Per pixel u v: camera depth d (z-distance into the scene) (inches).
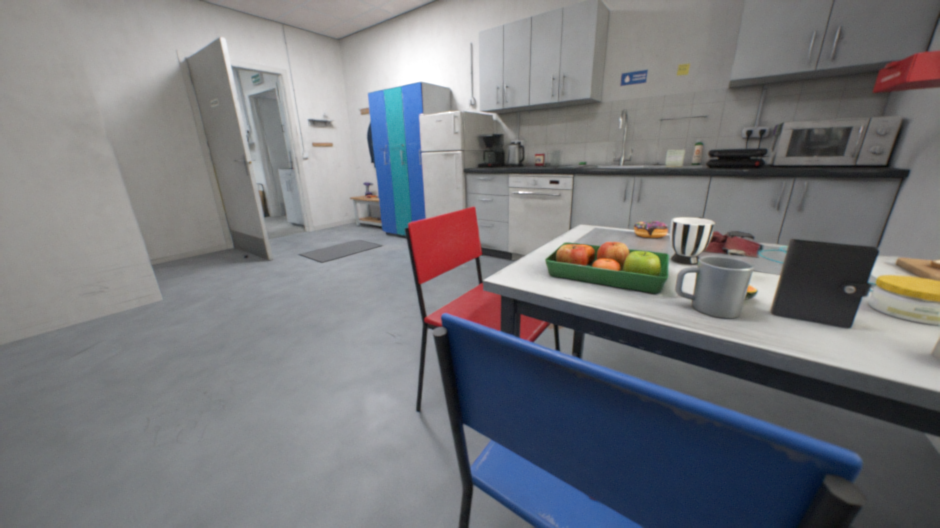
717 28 91.65
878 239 68.80
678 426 12.38
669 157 95.70
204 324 84.99
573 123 120.89
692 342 21.53
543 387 15.95
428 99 138.64
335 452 46.93
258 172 239.48
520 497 22.47
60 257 83.35
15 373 67.09
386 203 166.16
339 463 45.22
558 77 107.81
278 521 38.20
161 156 133.48
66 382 63.83
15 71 73.89
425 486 41.74
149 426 52.56
